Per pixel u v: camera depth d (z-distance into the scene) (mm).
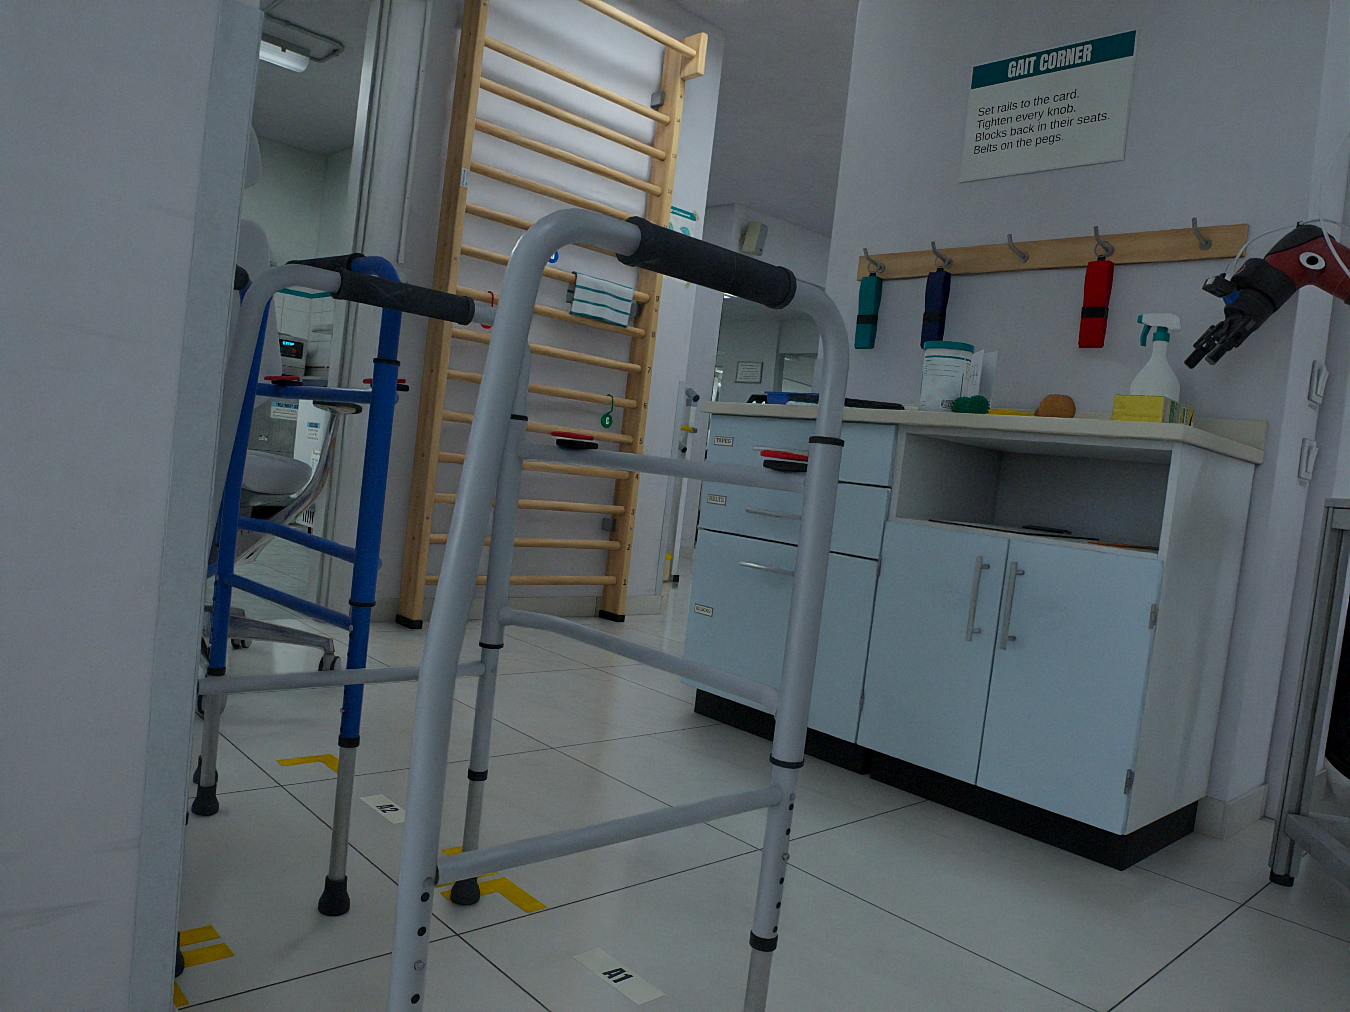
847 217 2764
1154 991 1292
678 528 5345
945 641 1955
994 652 1882
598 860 1534
